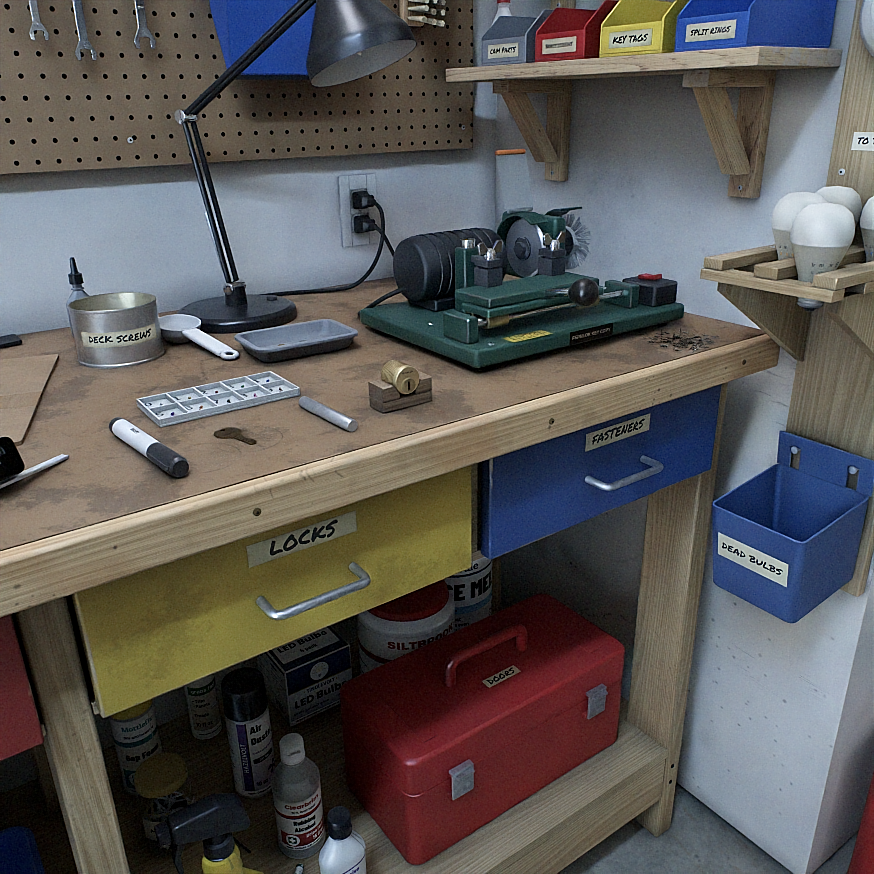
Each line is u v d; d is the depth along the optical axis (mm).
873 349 881
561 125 1305
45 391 876
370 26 892
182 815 860
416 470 741
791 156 1024
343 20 898
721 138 1010
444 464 760
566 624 1311
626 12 1034
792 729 1238
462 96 1374
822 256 806
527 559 1700
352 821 1189
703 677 1365
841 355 1014
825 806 1243
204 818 860
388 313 1052
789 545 957
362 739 1145
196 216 1195
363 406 816
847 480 1033
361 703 1148
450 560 850
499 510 871
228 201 1216
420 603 1322
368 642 1335
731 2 967
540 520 916
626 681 1532
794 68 977
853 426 1023
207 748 1329
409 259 1041
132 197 1135
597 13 1041
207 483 655
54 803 1210
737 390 1173
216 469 680
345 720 1183
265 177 1238
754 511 1107
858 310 835
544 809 1203
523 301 942
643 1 1045
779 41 894
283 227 1280
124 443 736
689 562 1173
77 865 784
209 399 817
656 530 1211
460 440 762
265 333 1018
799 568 963
